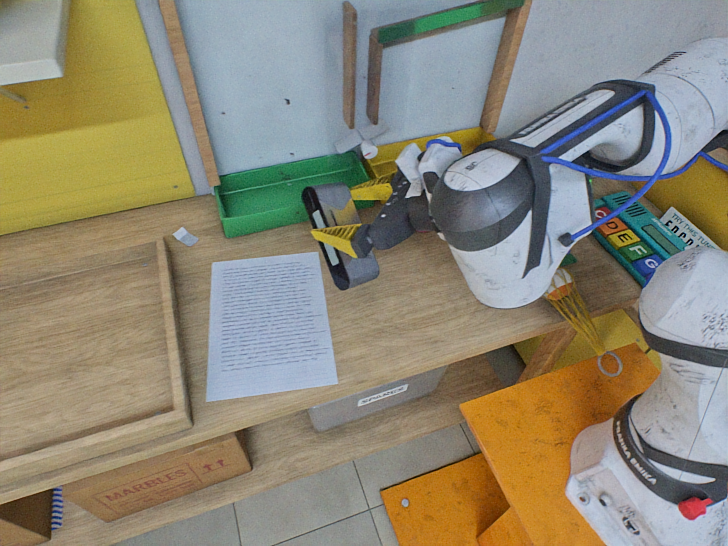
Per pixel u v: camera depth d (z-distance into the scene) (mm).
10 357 649
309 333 698
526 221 428
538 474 652
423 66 831
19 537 860
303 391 638
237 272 770
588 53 951
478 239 429
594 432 646
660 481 525
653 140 475
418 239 828
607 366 764
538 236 444
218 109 764
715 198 1010
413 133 936
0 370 636
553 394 730
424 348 686
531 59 915
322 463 1027
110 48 653
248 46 706
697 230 1033
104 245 801
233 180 868
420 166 546
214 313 717
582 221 491
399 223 607
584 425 699
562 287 710
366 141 843
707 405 430
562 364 1233
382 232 605
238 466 965
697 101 487
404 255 803
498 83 878
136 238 814
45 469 555
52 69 442
